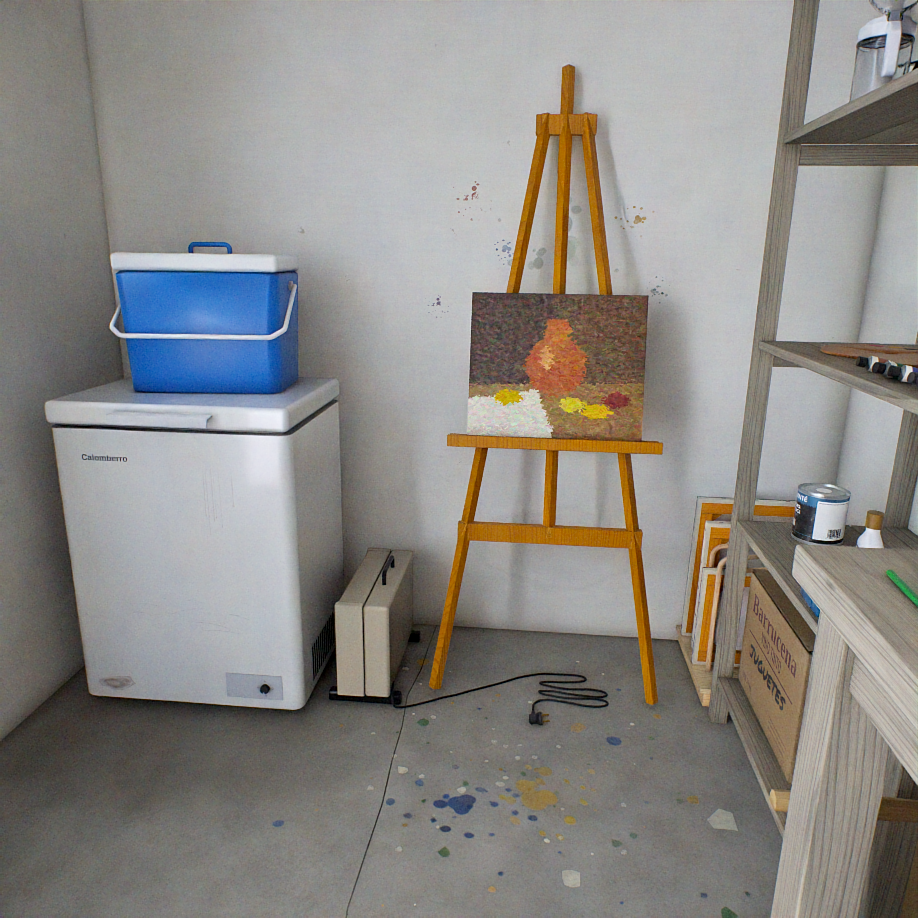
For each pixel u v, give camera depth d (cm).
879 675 61.4
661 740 186.5
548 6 191.8
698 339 210.4
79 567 184.6
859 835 80.4
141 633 188.0
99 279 216.1
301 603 184.6
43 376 193.1
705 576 203.2
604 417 192.1
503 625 240.9
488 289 212.6
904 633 62.2
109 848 150.2
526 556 233.6
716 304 207.4
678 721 194.3
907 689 56.9
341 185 209.0
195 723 190.5
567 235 194.5
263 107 205.5
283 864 146.9
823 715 78.7
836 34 186.9
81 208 206.2
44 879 142.6
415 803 163.8
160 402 173.5
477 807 162.9
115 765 174.5
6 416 180.1
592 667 219.4
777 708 159.1
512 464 225.9
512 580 236.3
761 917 136.6
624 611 235.3
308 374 224.8
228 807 161.8
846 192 196.4
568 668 218.6
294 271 198.5
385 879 143.7
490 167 203.7
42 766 173.8
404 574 212.8
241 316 179.4
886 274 191.0
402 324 217.8
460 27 195.2
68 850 149.6
